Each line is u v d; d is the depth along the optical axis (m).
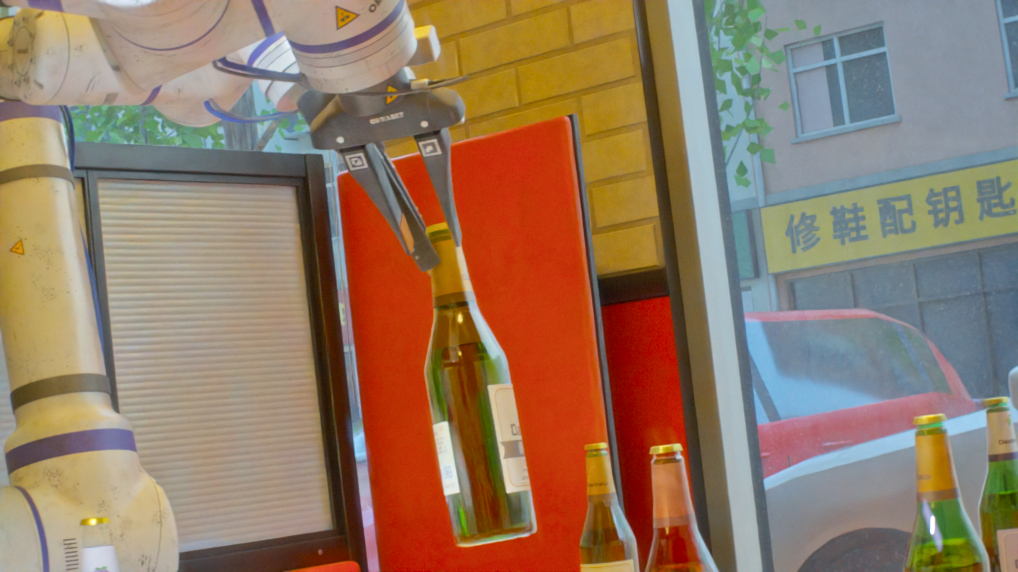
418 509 2.806
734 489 2.745
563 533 2.624
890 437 4.895
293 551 2.755
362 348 2.885
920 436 1.526
